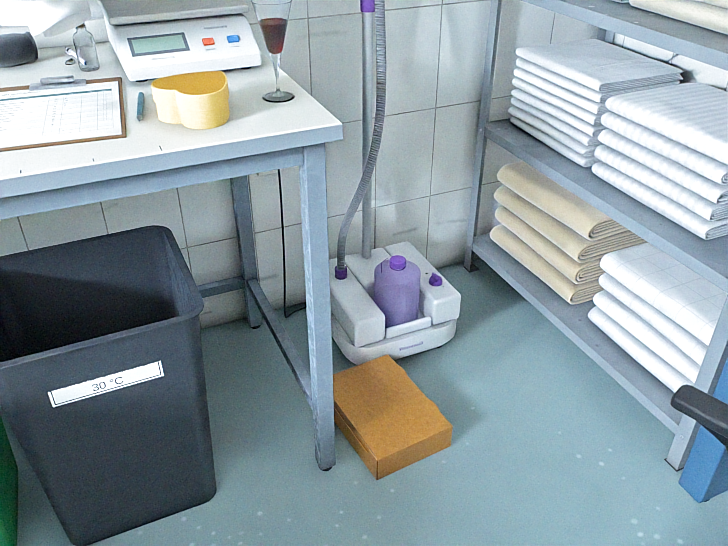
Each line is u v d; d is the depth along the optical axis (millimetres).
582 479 1624
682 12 1449
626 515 1540
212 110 1095
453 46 1963
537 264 2095
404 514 1540
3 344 1382
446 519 1530
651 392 1703
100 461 1350
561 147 1892
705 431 1464
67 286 1492
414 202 2199
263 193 1951
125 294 1561
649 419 1789
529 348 2030
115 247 1498
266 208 1981
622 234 1940
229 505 1560
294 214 2032
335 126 1130
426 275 2000
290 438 1730
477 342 2053
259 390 1877
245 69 1378
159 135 1084
